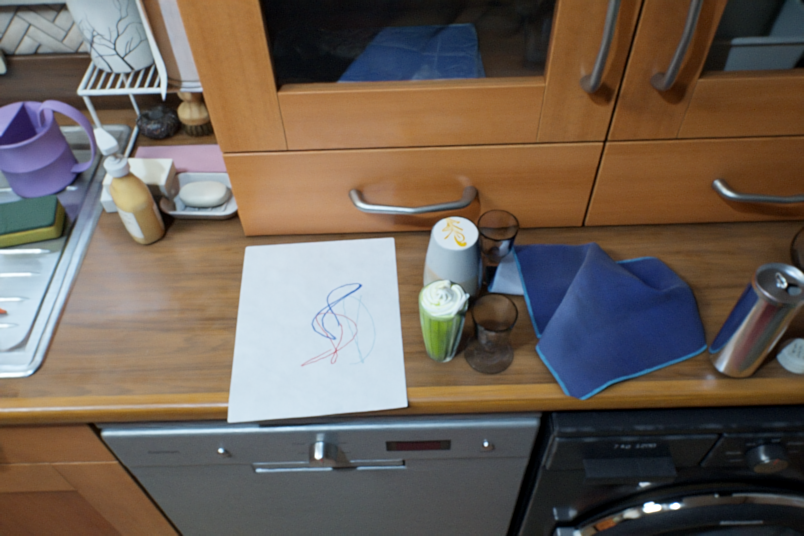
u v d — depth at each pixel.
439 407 0.819
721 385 0.816
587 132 0.851
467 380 0.829
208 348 0.869
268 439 0.900
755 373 0.825
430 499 1.084
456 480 1.026
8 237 0.983
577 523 1.139
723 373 0.826
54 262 0.977
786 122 0.844
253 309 0.907
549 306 0.889
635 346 0.851
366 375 0.836
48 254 0.987
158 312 0.909
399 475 1.008
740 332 0.761
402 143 0.860
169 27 0.889
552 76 0.786
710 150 0.877
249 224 0.971
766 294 0.707
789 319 0.723
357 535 1.211
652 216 0.970
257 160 0.878
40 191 1.055
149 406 0.818
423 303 0.771
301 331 0.882
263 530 1.184
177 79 0.955
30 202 1.010
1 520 1.166
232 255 0.972
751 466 0.889
